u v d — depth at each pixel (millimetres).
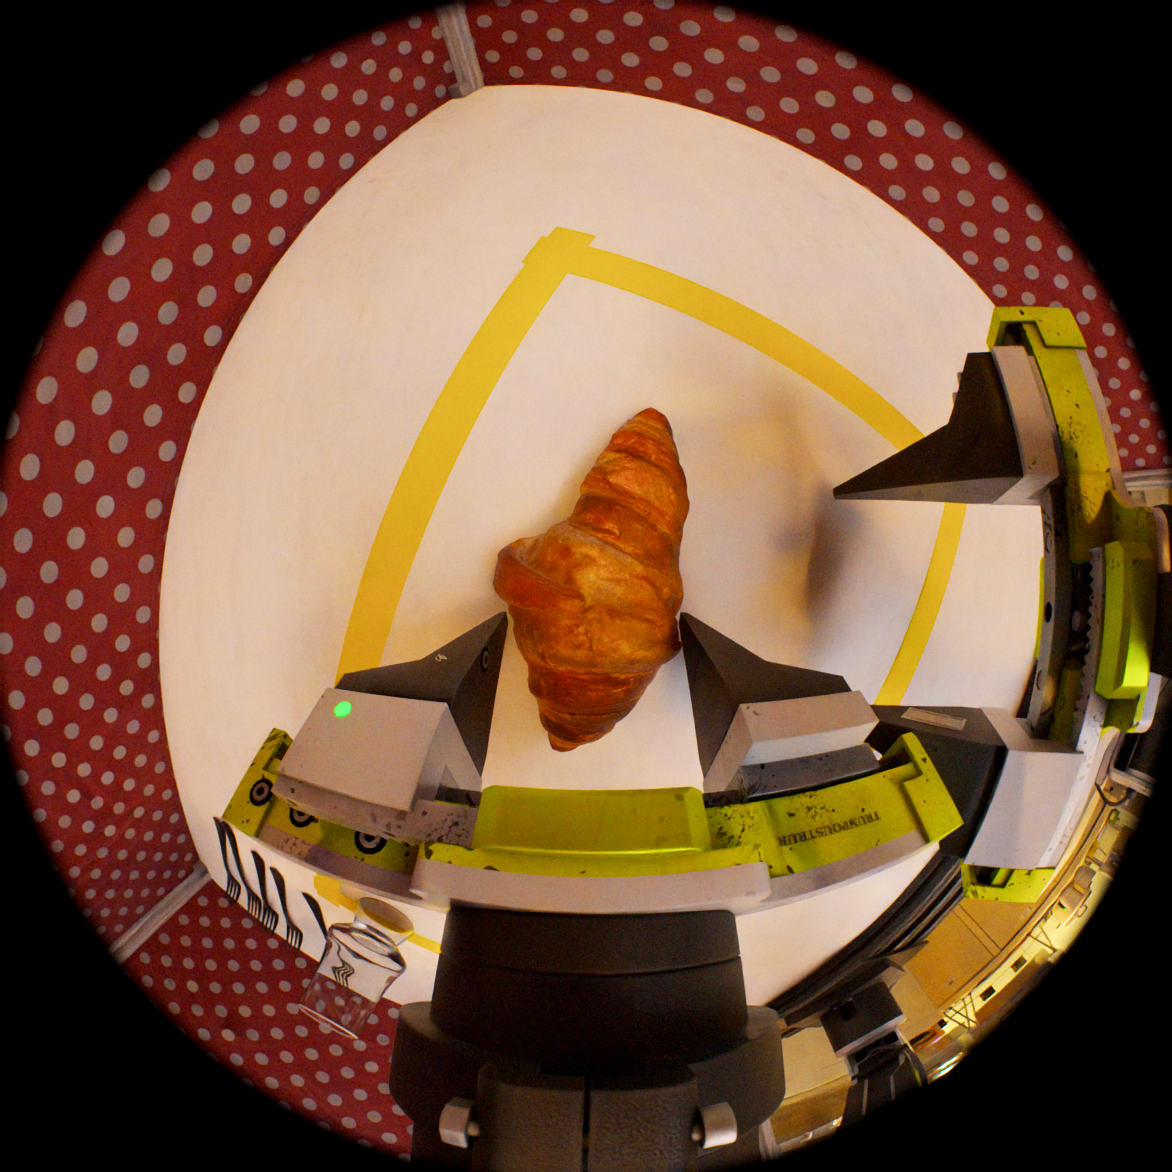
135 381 83
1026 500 53
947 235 103
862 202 123
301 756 58
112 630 118
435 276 145
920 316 136
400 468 157
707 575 159
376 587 163
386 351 150
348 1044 123
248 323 146
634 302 146
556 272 144
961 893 159
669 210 137
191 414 147
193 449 156
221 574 165
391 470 157
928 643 160
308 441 156
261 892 195
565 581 109
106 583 108
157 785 164
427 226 139
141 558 141
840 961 185
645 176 132
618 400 152
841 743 69
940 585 156
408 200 136
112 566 112
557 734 136
